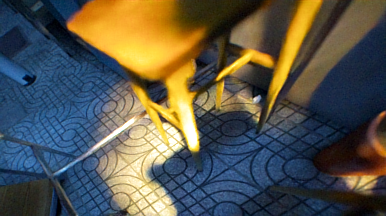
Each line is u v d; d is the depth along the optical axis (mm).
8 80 1107
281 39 385
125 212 542
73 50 991
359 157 290
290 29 195
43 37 1166
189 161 547
